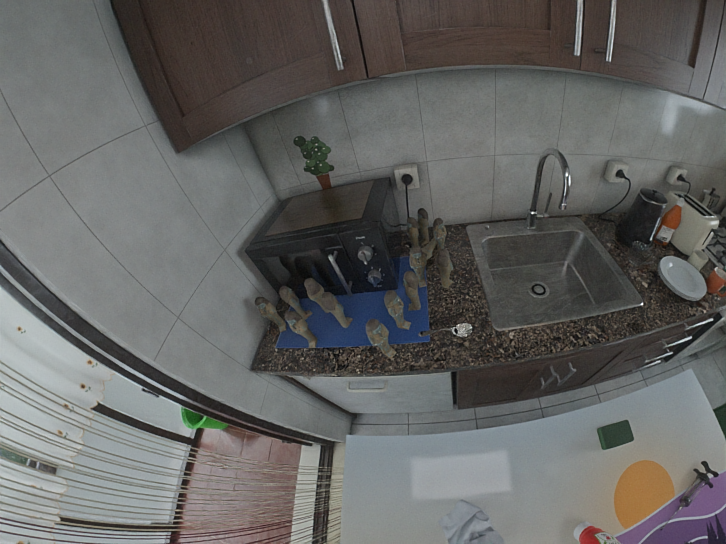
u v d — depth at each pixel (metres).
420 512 0.426
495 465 0.489
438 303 0.710
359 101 0.628
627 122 0.636
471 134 0.721
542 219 0.883
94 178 0.197
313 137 0.696
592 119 0.650
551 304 0.843
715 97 0.281
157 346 0.330
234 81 0.314
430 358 0.588
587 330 0.571
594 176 0.816
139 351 0.285
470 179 0.845
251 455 1.092
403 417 1.262
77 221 0.174
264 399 0.639
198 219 0.476
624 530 0.290
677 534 0.225
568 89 0.587
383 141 0.731
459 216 0.965
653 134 0.649
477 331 0.626
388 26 0.285
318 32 0.278
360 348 0.631
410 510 0.431
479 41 0.306
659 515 0.280
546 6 0.250
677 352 0.849
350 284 0.697
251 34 0.258
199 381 0.420
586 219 0.922
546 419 0.548
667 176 0.770
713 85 0.262
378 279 0.675
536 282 0.926
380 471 0.508
